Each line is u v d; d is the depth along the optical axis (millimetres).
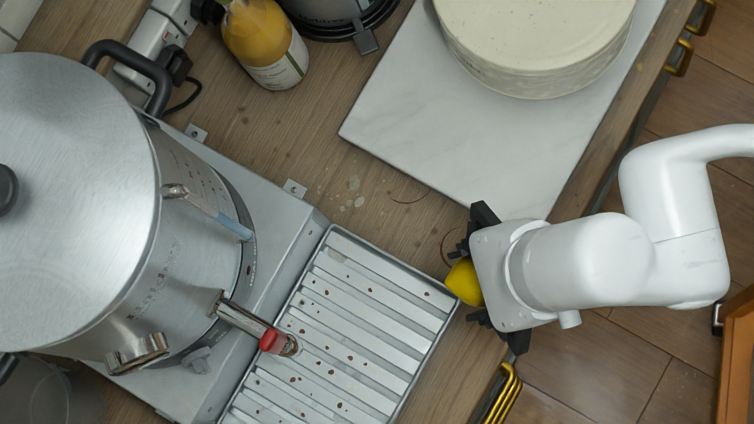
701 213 1013
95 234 1032
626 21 1393
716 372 2327
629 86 1536
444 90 1541
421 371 1491
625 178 1035
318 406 1518
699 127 2411
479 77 1515
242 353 1468
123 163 1044
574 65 1399
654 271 999
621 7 1394
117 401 1561
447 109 1536
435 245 1537
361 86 1585
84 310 1031
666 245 1009
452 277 1272
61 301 1030
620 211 2406
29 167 1044
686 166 1013
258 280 1433
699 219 1011
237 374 1496
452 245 1534
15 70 1075
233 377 1486
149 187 1042
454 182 1519
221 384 1451
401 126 1541
